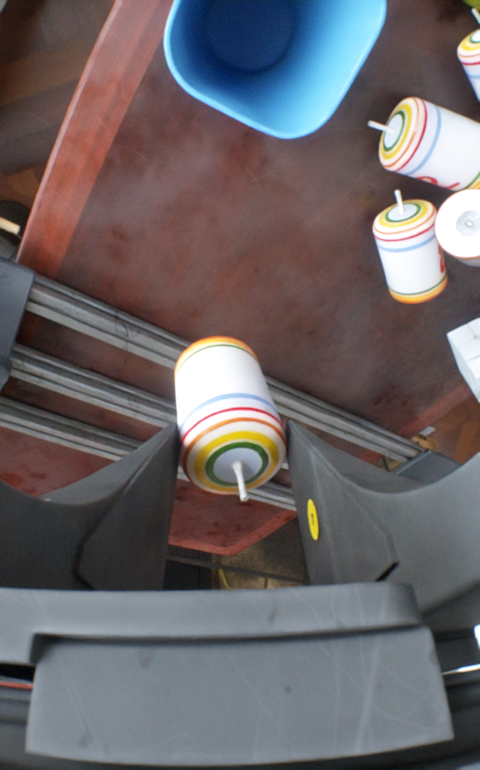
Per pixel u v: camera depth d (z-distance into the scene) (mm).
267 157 233
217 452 134
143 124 215
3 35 679
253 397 141
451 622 59
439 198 255
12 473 452
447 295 312
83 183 236
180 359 176
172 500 137
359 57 122
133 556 88
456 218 221
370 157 235
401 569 58
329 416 380
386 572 63
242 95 157
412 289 262
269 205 254
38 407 375
